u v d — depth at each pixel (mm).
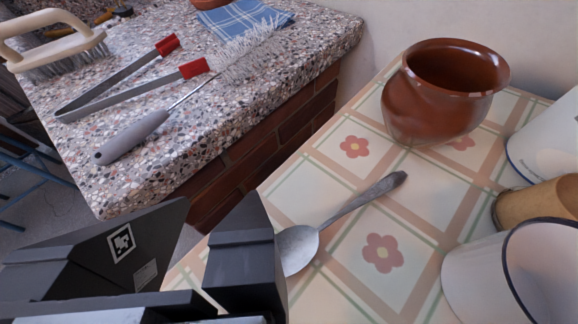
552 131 209
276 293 77
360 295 195
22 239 1082
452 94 189
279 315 98
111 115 323
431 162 262
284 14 429
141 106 329
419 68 268
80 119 323
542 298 182
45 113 337
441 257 206
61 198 1195
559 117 205
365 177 258
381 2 392
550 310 176
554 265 170
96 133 305
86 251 86
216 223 482
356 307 190
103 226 104
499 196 228
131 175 261
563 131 200
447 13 339
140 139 277
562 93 311
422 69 270
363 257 212
